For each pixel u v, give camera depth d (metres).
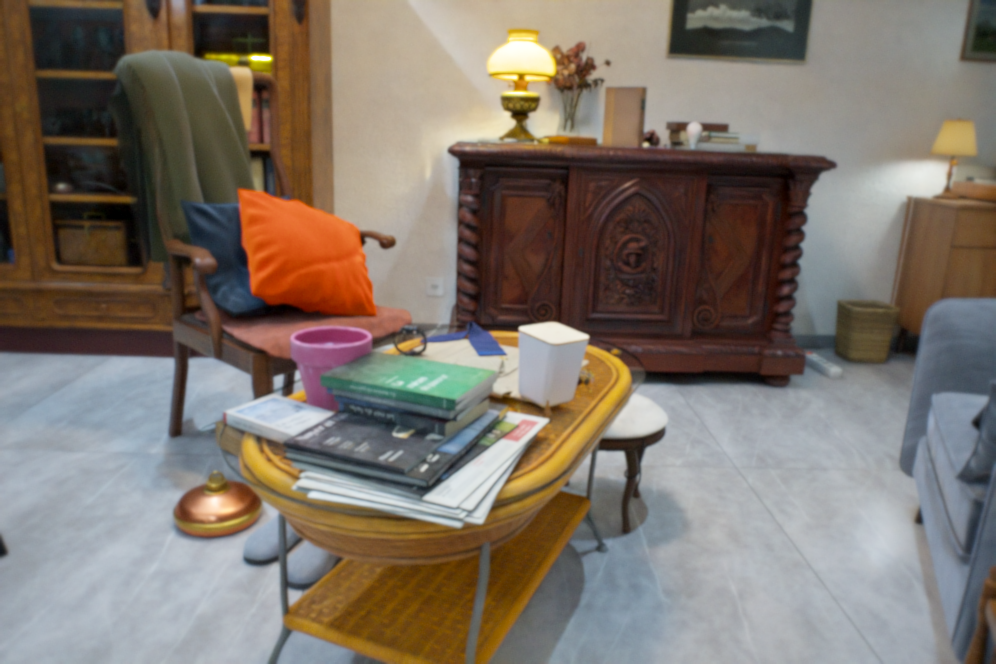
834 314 3.736
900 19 3.383
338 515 1.050
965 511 1.363
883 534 1.989
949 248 3.241
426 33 3.349
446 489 1.026
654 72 3.417
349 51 3.360
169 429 2.422
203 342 2.165
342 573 1.475
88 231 3.149
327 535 1.110
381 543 1.087
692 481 2.260
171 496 2.048
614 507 2.085
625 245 3.006
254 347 2.001
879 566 1.836
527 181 2.994
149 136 2.230
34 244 3.080
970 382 1.885
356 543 1.104
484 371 1.253
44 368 3.034
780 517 2.061
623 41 3.379
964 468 1.376
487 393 1.236
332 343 1.412
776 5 3.343
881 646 1.541
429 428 1.144
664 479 2.266
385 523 1.040
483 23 3.345
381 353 1.334
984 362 1.862
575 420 1.382
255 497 1.942
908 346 3.780
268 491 1.110
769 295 3.150
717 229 3.068
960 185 3.453
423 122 3.448
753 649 1.520
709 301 3.141
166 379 2.964
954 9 3.377
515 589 1.444
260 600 1.618
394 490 1.014
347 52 3.361
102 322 3.177
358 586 1.433
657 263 3.037
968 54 3.417
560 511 1.752
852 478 2.317
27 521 1.889
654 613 1.626
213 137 2.253
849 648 1.532
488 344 1.760
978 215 3.180
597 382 1.586
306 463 1.079
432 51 3.370
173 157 2.163
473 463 1.109
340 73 3.384
